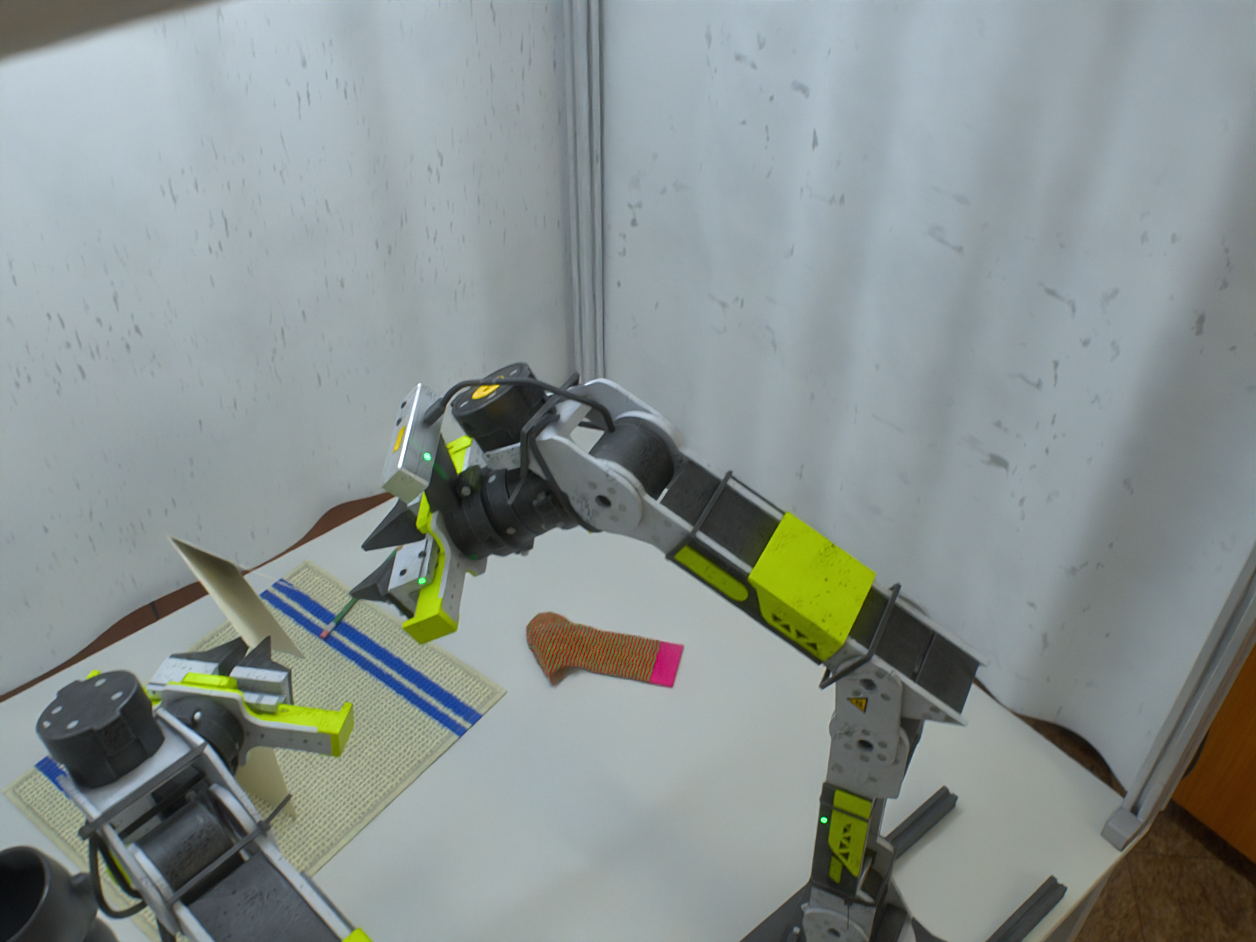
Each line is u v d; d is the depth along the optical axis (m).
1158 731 1.198
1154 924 1.920
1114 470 1.091
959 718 0.763
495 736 1.323
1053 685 1.297
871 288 1.267
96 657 1.402
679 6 1.296
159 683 0.801
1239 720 1.826
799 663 1.400
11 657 1.341
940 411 1.258
